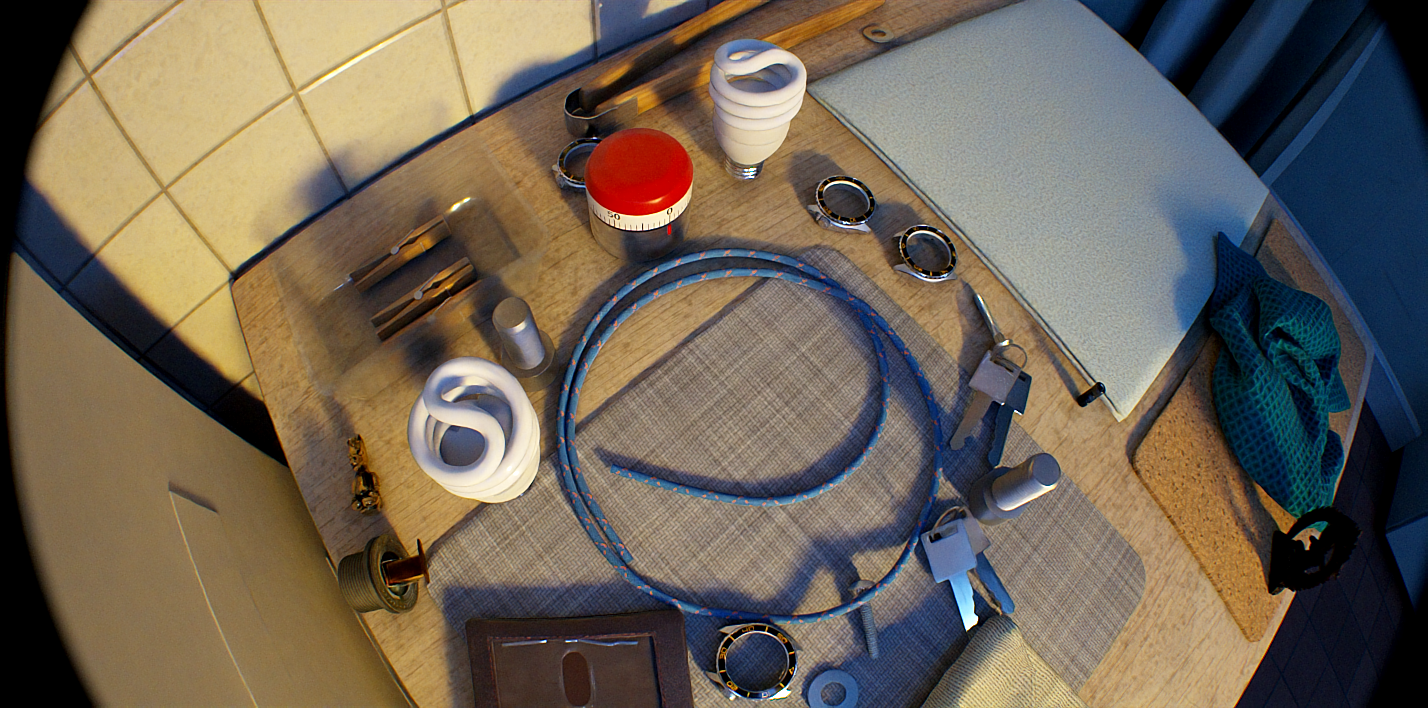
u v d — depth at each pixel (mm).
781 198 438
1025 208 446
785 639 312
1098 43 562
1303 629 1190
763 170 447
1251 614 336
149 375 271
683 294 401
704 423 368
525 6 405
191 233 330
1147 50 1335
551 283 396
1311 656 1153
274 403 344
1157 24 1278
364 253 393
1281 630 1190
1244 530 363
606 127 444
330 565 417
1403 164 1082
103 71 196
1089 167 478
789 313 401
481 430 247
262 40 277
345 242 396
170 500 236
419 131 430
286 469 443
